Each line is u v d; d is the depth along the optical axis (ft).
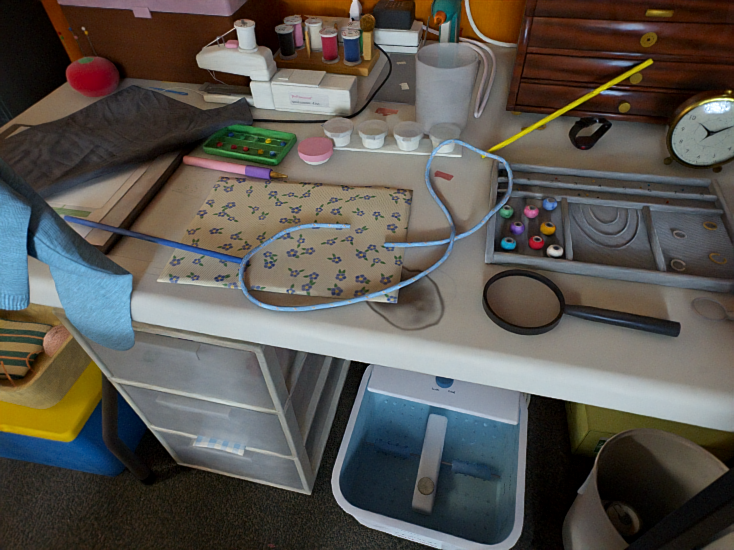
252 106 2.160
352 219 1.605
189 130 1.944
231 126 2.008
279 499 3.337
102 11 2.157
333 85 2.018
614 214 1.558
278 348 2.623
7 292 1.150
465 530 3.068
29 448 3.252
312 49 2.438
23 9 2.495
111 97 2.238
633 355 1.217
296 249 1.517
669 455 2.726
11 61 2.513
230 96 2.151
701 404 1.148
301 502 3.319
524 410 3.208
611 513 2.847
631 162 1.775
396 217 1.600
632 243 1.466
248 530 3.213
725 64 1.702
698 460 2.613
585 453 3.442
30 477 3.513
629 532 2.778
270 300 1.379
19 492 3.445
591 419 3.230
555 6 1.698
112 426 2.935
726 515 1.210
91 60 2.206
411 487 3.253
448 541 2.696
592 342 1.247
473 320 1.307
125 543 3.193
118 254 1.530
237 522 3.249
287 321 1.332
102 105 2.187
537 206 1.599
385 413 3.621
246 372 3.253
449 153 1.841
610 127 1.814
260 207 1.666
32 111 2.176
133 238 1.580
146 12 2.105
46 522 3.303
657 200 1.598
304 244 1.529
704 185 1.632
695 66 1.722
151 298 1.407
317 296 1.384
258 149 1.903
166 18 2.115
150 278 1.454
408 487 3.254
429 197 1.678
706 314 1.297
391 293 1.376
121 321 1.476
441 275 1.424
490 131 1.954
